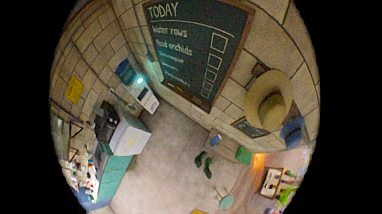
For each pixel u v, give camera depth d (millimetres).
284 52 102
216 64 428
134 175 1218
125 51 912
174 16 324
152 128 1712
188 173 1290
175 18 332
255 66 264
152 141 1590
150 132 1613
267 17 87
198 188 1126
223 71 430
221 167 1275
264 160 1067
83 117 462
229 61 357
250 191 799
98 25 312
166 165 1374
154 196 1028
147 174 1266
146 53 823
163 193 1082
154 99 1677
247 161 886
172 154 1472
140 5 320
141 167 1326
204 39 354
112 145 766
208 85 613
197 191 1094
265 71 230
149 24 440
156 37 523
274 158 952
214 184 1126
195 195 1052
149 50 742
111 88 897
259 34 164
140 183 1145
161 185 1171
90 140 593
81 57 263
